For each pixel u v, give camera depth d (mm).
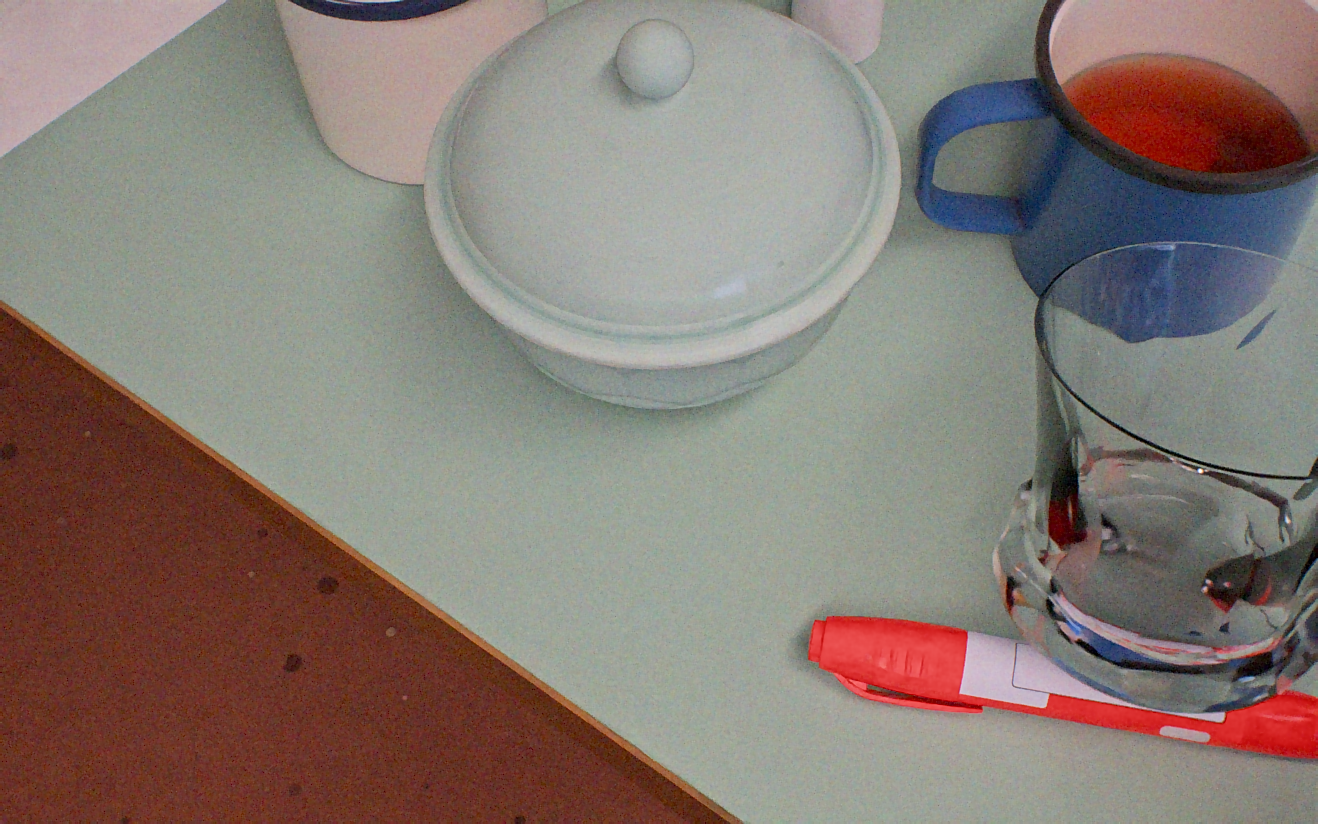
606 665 440
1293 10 456
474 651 456
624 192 406
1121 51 489
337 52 479
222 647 1272
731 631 443
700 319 410
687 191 406
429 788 1207
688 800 429
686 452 472
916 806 417
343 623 1278
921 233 509
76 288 511
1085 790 417
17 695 1258
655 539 458
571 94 421
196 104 549
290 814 1201
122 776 1222
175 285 510
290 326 501
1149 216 435
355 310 503
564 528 461
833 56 458
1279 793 415
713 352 411
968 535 455
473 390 486
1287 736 407
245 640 1274
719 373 428
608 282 407
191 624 1283
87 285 512
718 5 440
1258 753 420
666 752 426
